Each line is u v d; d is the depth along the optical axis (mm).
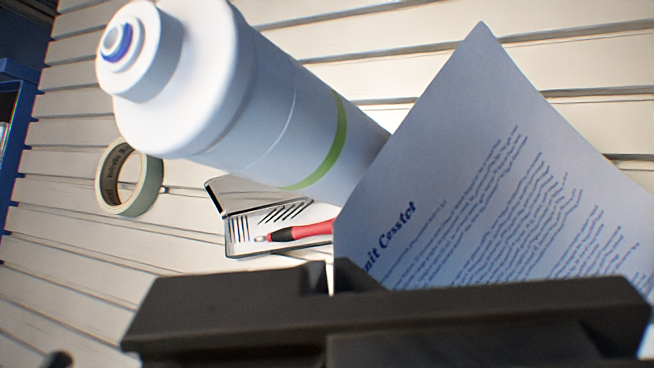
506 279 210
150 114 125
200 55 120
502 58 233
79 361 518
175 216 479
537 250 218
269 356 78
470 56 219
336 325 70
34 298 594
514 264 212
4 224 726
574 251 226
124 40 115
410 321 69
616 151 278
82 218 591
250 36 127
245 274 83
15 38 2786
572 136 242
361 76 388
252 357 78
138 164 530
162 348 73
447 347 66
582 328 70
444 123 196
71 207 588
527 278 215
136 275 494
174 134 123
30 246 624
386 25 384
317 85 163
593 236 230
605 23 295
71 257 566
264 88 133
